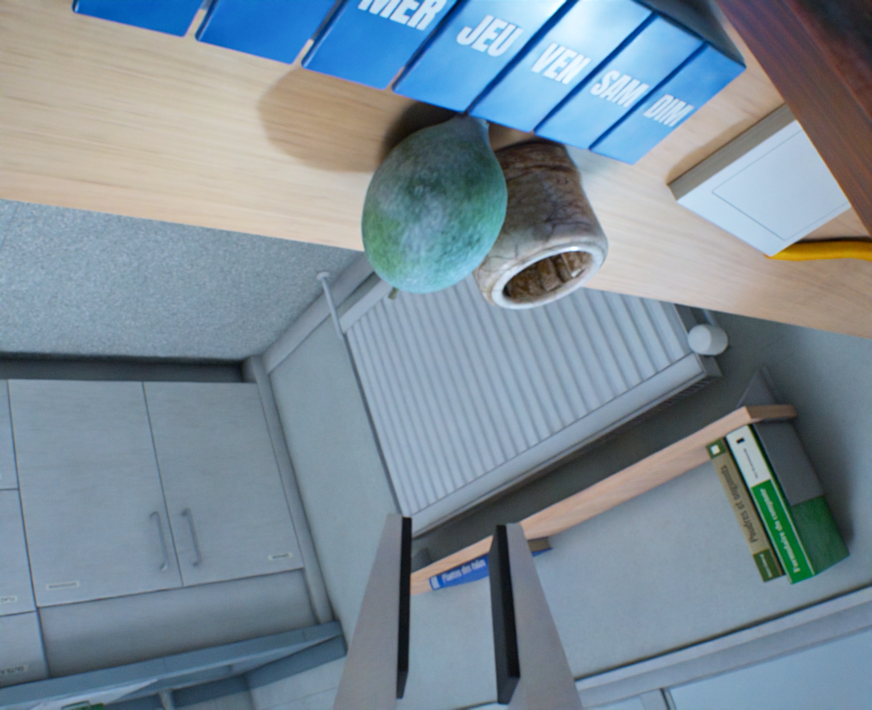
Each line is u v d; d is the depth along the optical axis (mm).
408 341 1775
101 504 1827
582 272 323
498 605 128
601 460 1490
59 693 1517
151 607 1797
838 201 429
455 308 1667
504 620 122
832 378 1171
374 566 127
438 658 1795
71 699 1607
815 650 1215
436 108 266
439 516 1678
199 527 1973
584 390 1417
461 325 1652
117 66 203
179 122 231
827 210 436
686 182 363
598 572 1482
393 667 111
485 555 1458
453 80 215
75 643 1634
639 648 1404
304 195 288
